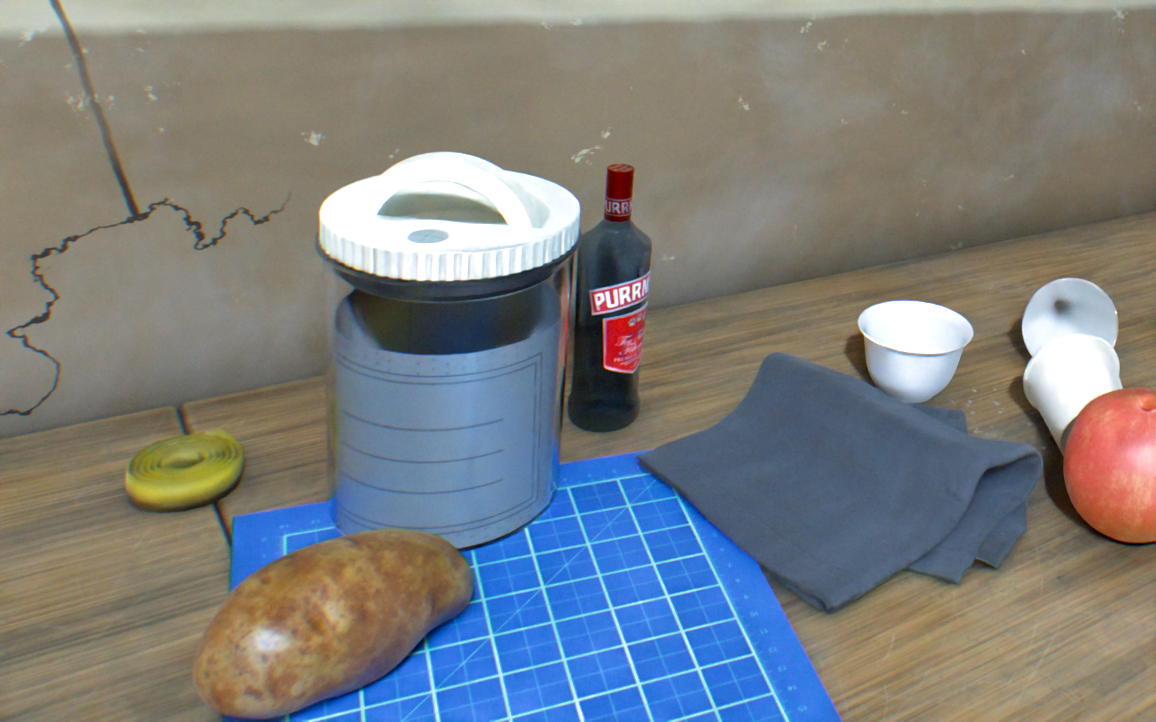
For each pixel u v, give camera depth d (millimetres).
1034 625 592
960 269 1003
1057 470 729
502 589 556
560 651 525
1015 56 1033
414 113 710
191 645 502
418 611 494
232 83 642
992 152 1047
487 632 529
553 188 617
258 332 686
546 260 563
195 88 632
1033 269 1026
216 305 668
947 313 813
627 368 693
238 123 650
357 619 471
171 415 652
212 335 670
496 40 730
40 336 616
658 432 705
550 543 592
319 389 696
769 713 509
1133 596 625
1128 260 1079
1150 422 650
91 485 588
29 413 623
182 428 644
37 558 537
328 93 675
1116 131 1153
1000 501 664
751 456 683
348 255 529
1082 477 648
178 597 527
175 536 563
